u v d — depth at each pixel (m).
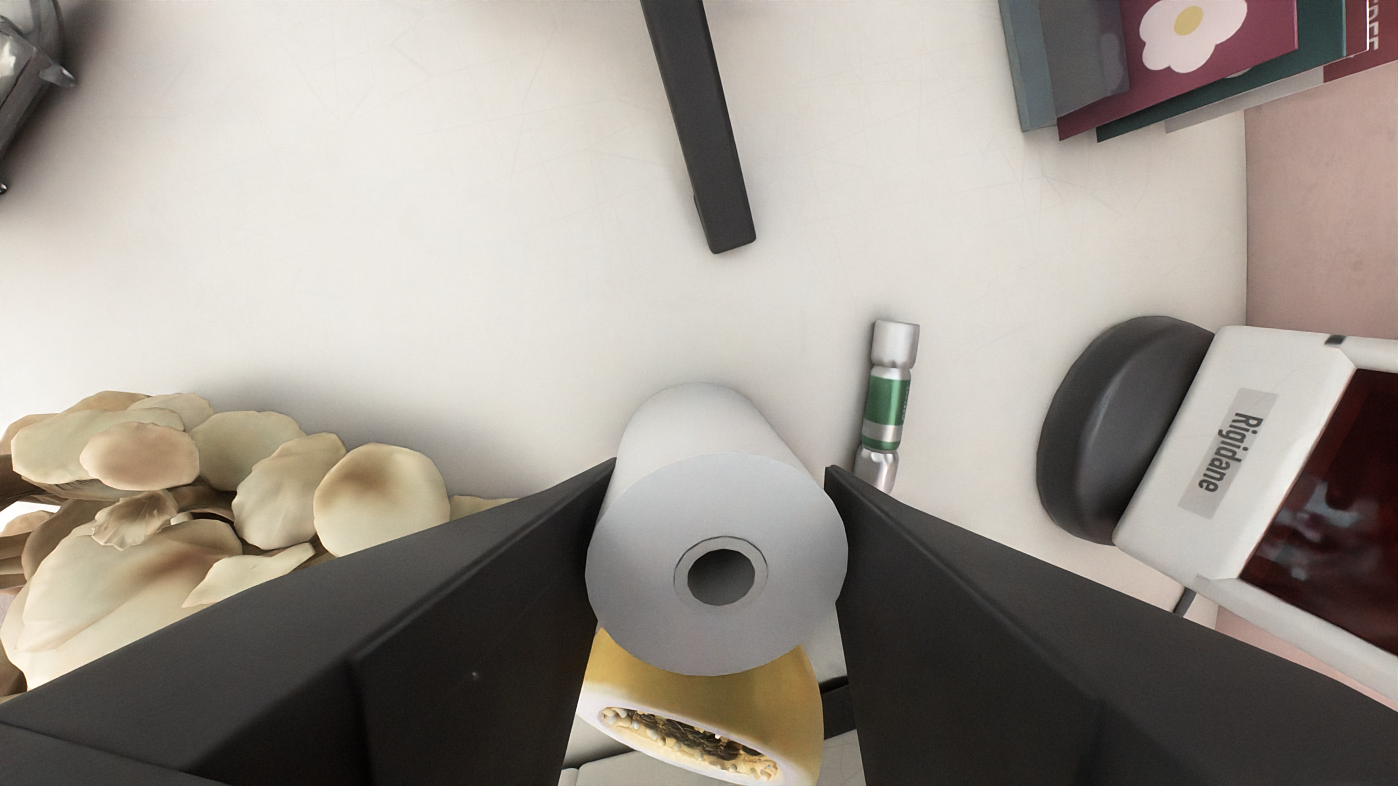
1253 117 0.123
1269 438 0.091
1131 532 0.113
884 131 0.113
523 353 0.114
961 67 0.111
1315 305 0.121
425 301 0.108
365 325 0.107
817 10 0.105
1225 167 0.128
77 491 0.071
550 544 0.058
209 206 0.096
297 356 0.106
